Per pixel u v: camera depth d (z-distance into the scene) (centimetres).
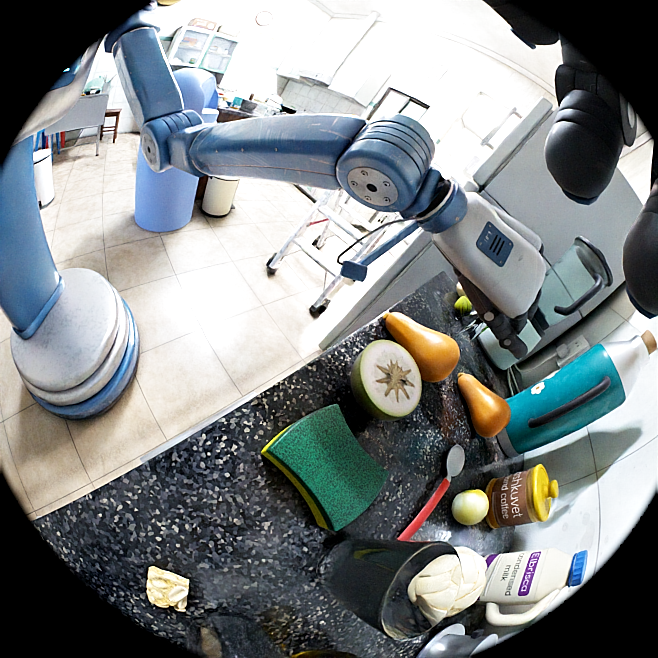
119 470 46.0
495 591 7.8
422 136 14.9
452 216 18.0
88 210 88.0
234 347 105.7
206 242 134.7
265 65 205.8
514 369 58.0
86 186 93.2
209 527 9.3
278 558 9.8
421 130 14.8
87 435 44.4
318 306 146.7
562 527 12.6
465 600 6.4
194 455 12.1
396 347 22.9
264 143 18.2
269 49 179.2
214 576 6.9
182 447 11.9
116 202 106.3
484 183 55.0
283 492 13.5
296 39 178.4
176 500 9.4
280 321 130.5
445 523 16.9
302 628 5.6
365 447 19.4
